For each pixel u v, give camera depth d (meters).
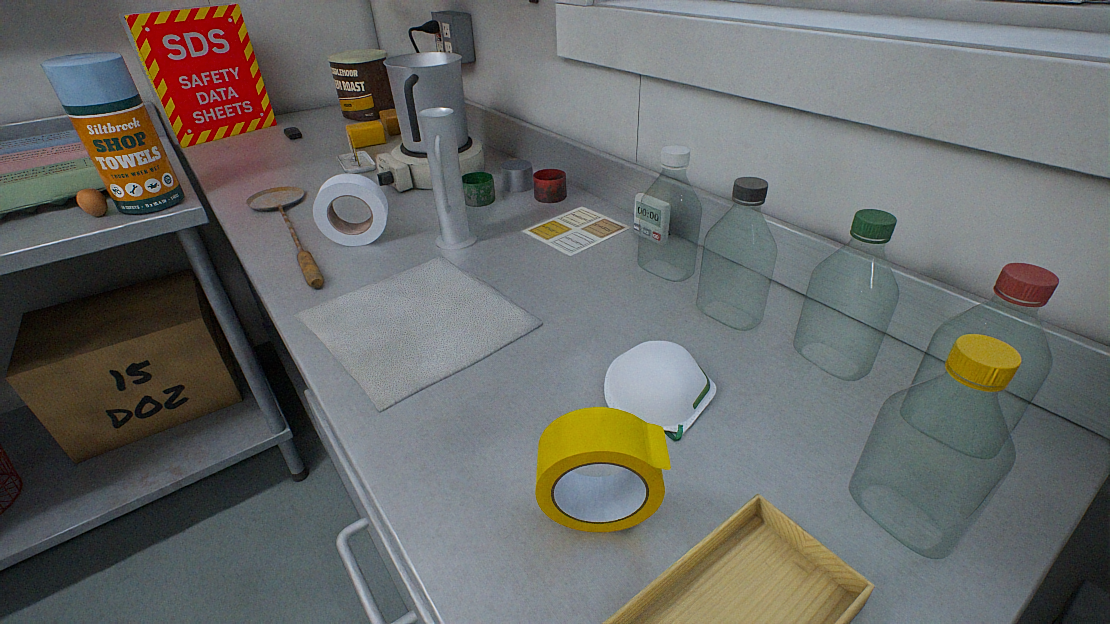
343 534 0.595
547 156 1.186
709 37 0.761
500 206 1.073
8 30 1.276
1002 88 0.524
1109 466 0.530
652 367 0.596
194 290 1.531
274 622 1.264
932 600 0.430
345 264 0.897
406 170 1.121
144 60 1.310
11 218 1.086
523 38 1.135
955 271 0.632
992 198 0.577
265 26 1.569
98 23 1.361
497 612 0.431
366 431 0.592
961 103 0.555
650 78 0.897
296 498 1.544
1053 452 0.545
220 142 1.464
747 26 0.710
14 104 1.335
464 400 0.628
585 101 1.049
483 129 1.372
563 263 0.882
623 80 0.948
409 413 0.613
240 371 1.699
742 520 0.476
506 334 0.719
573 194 1.112
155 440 1.471
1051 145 0.510
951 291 0.626
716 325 0.734
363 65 1.518
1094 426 0.561
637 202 0.919
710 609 0.422
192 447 1.448
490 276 0.854
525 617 0.427
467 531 0.490
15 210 1.119
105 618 1.282
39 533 1.247
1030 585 0.437
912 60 0.575
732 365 0.666
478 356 0.683
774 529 0.476
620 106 0.977
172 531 1.467
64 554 1.420
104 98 0.969
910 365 0.658
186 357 1.444
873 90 0.616
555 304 0.785
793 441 0.565
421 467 0.550
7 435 1.501
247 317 1.905
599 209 1.049
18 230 1.039
